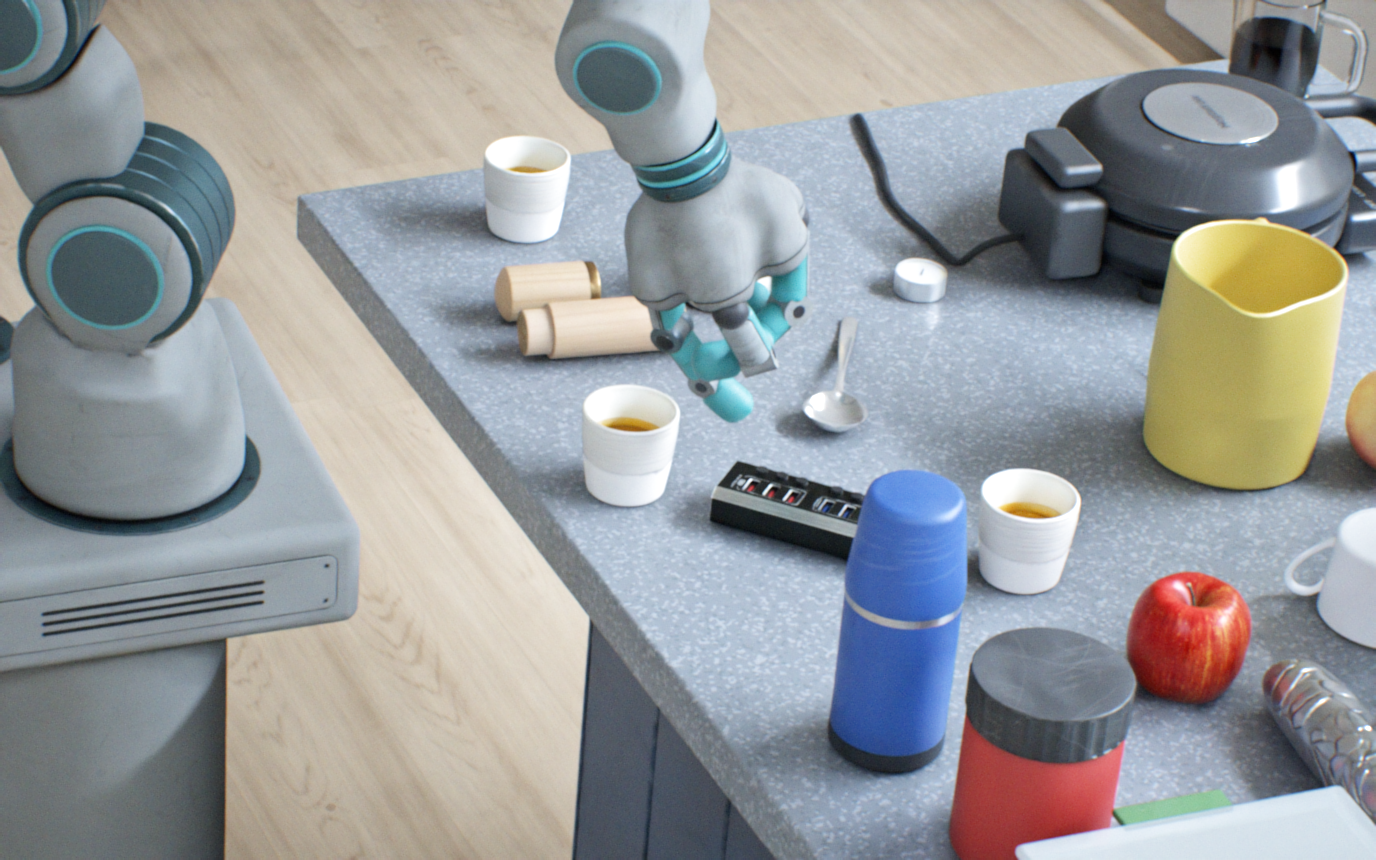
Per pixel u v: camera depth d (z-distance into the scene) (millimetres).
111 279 2321
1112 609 2382
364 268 2698
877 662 2168
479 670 3861
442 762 3719
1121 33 5346
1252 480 2512
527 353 2588
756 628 2334
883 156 2915
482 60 5116
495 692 3829
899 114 2981
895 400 2590
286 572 2422
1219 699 2304
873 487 2145
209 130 4875
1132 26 5369
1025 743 2065
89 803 2506
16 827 2538
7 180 4714
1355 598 2357
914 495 2140
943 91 5137
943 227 2819
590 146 4914
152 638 2413
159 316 2339
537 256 2733
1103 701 2073
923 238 2801
